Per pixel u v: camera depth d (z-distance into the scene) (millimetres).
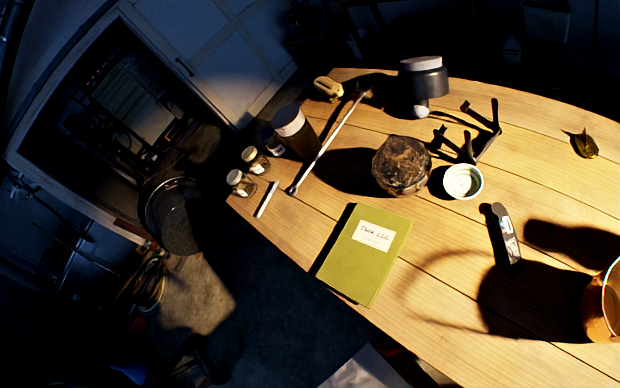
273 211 804
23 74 1331
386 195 622
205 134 3608
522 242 386
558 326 268
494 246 419
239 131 2951
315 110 965
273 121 743
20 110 1376
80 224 2427
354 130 799
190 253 2126
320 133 878
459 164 526
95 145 2982
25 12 801
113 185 3242
